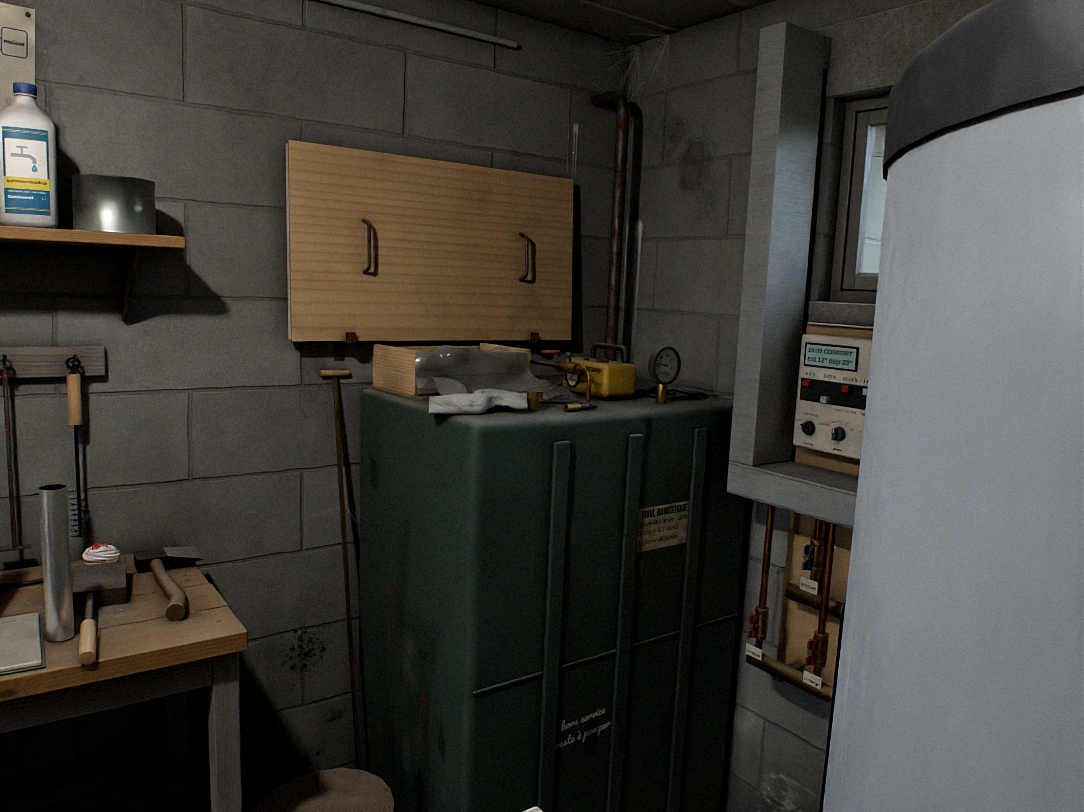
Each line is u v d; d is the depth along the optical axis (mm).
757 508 2017
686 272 2173
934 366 362
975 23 332
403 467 1755
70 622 1286
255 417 1831
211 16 1658
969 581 331
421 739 1753
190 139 1669
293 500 1911
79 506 1597
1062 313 288
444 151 2013
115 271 1622
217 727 1378
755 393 1797
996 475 318
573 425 1637
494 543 1563
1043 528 295
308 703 2006
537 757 1707
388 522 1832
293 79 1774
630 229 2343
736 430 1847
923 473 368
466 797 1617
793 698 1953
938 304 360
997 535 317
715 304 2096
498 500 1554
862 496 463
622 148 2172
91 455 1643
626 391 1884
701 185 2114
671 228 2210
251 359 1807
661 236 2243
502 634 1606
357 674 2075
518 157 2141
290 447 1889
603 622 1765
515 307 2141
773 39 1708
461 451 1547
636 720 1872
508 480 1562
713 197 2082
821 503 1668
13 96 1478
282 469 1885
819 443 1786
